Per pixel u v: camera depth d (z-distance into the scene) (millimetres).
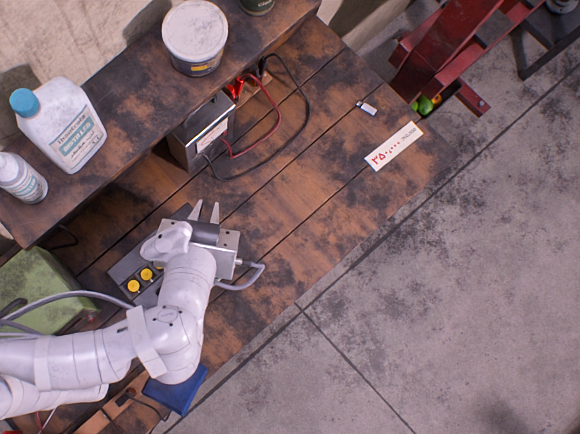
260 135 1409
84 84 969
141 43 976
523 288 2152
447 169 2237
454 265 2177
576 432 2063
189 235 778
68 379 651
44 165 949
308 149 1398
